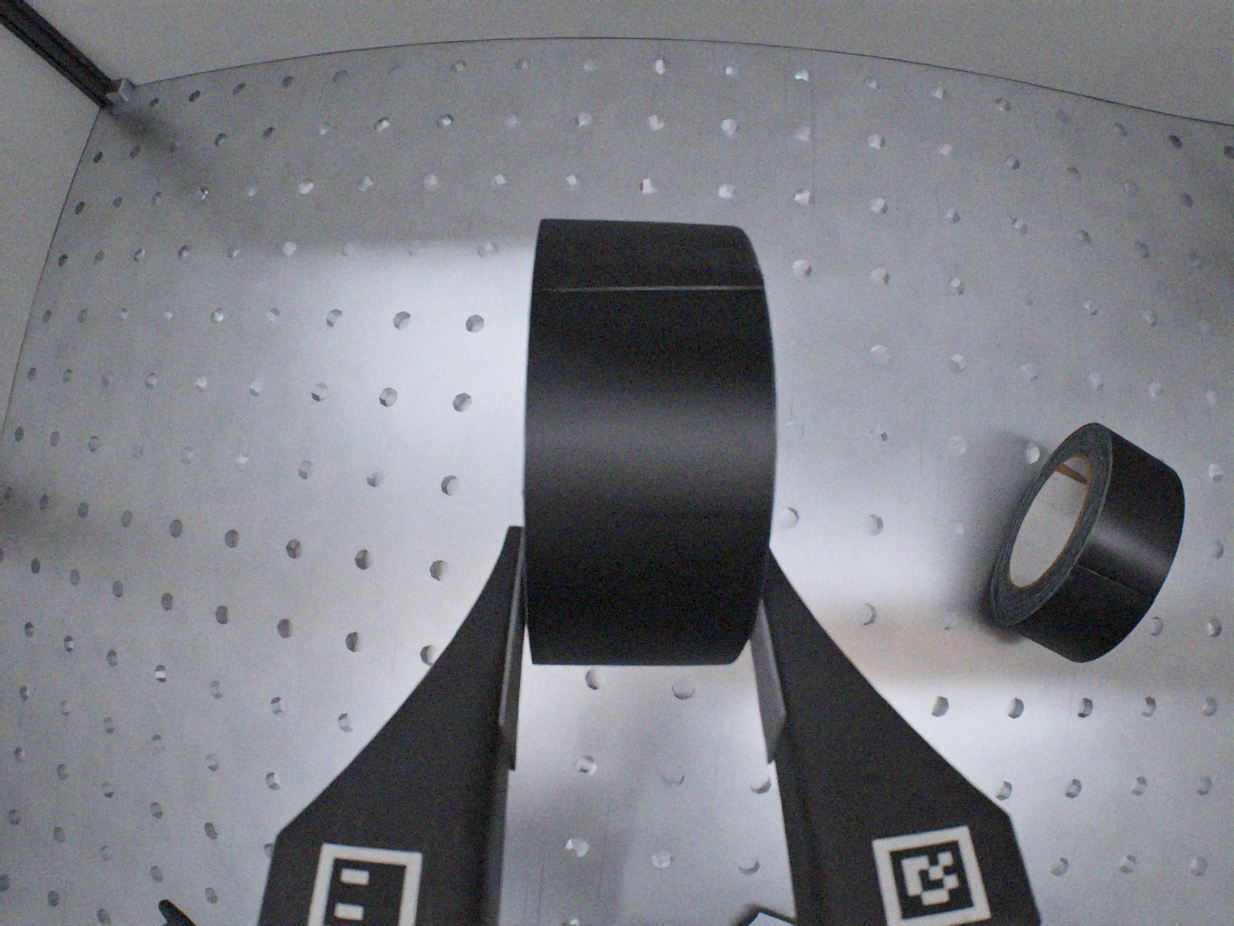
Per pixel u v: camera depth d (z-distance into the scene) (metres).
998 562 0.415
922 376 0.446
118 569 0.481
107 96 0.555
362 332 0.491
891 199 0.469
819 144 0.482
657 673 0.431
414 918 0.107
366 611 0.456
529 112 0.510
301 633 0.457
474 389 0.474
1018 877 0.107
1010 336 0.444
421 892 0.111
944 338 0.449
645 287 0.160
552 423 0.151
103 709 0.463
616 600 0.161
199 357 0.503
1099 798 0.383
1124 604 0.305
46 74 0.501
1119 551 0.303
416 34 0.522
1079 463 0.368
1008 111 0.473
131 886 0.435
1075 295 0.444
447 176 0.506
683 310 0.158
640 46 0.512
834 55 0.495
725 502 0.153
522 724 0.433
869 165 0.475
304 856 0.115
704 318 0.158
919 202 0.467
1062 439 0.429
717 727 0.421
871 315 0.456
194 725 0.453
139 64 0.539
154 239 0.530
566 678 0.436
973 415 0.438
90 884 0.438
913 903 0.105
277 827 0.435
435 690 0.147
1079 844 0.379
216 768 0.453
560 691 0.435
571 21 0.500
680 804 0.415
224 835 0.437
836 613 0.426
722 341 0.156
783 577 0.172
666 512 0.153
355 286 0.498
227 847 0.435
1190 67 0.410
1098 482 0.322
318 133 0.533
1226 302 0.430
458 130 0.513
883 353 0.461
